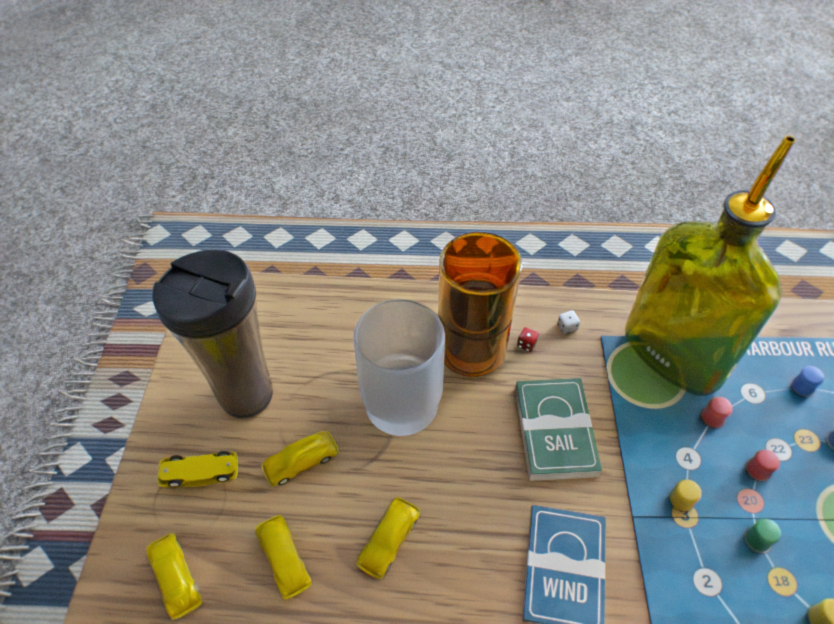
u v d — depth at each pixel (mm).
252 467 575
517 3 1820
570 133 1498
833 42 1689
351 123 1531
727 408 575
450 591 513
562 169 1429
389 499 557
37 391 1128
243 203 1384
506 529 541
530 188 1397
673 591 508
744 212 466
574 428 577
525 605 502
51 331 1201
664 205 1361
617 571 520
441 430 593
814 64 1636
